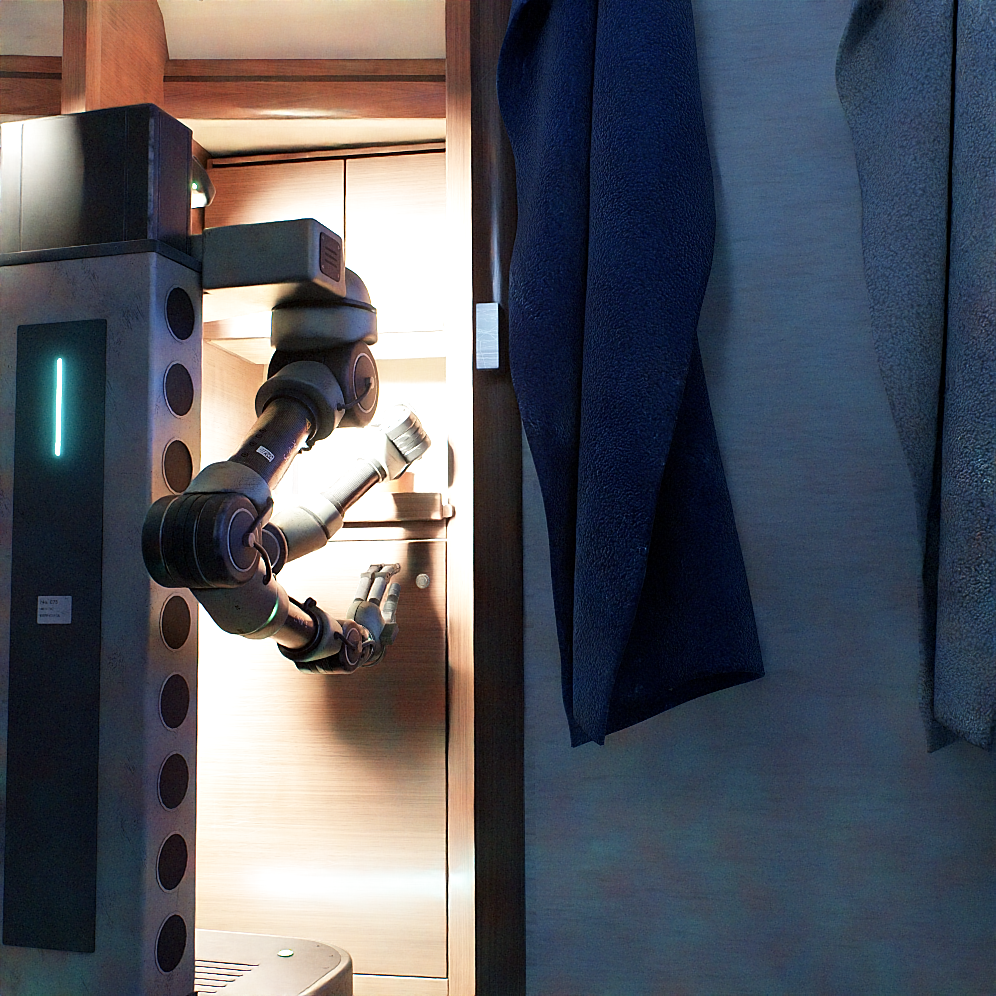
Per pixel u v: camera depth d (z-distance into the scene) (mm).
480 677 1087
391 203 2568
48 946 1365
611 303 983
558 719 1082
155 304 1394
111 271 1408
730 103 1097
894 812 1028
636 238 977
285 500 2107
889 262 980
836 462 1058
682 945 1049
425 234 2550
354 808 2062
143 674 1358
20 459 1423
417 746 2051
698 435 1028
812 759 1042
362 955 2040
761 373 1075
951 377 971
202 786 2111
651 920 1055
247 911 2080
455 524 2069
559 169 1026
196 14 2463
